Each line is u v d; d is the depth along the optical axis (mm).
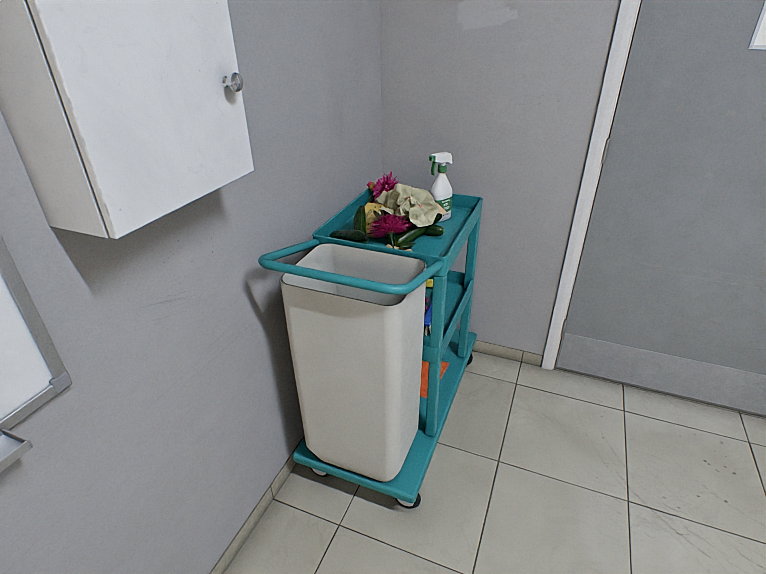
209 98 842
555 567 1472
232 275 1237
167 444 1127
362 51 1689
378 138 1976
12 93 647
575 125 1703
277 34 1223
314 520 1612
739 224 1663
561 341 2167
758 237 1660
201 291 1137
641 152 1668
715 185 1632
